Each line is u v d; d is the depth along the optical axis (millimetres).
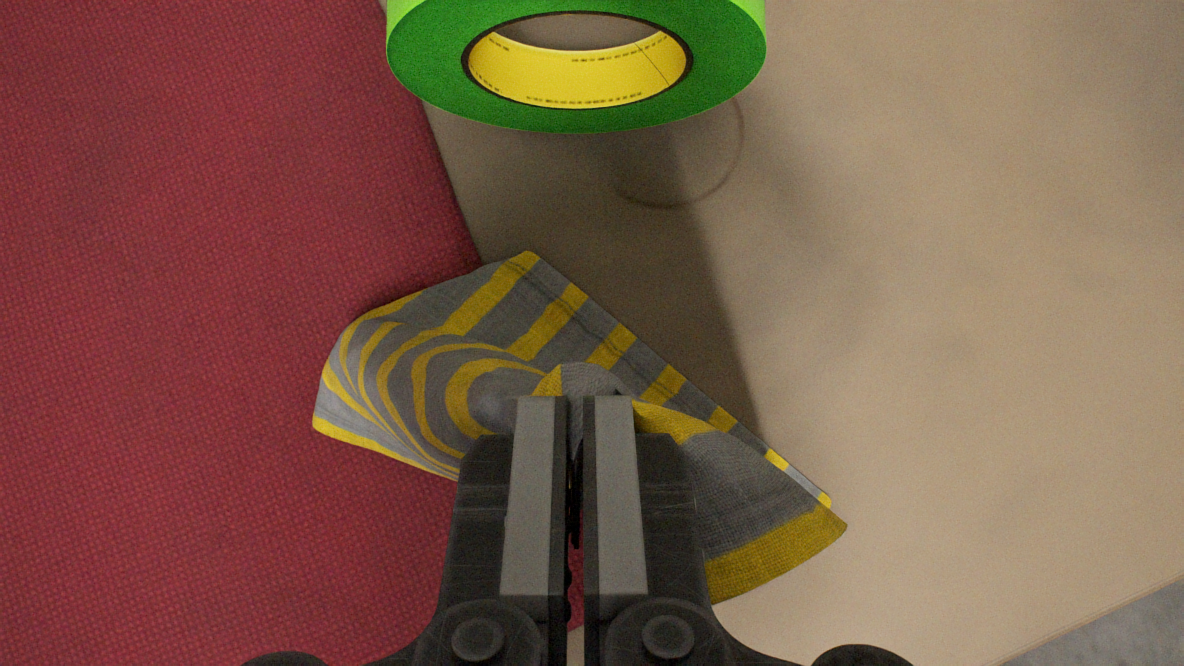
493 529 106
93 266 385
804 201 376
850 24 386
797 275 372
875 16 386
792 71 384
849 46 385
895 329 367
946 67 381
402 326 307
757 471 133
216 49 396
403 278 377
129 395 376
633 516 102
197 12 399
